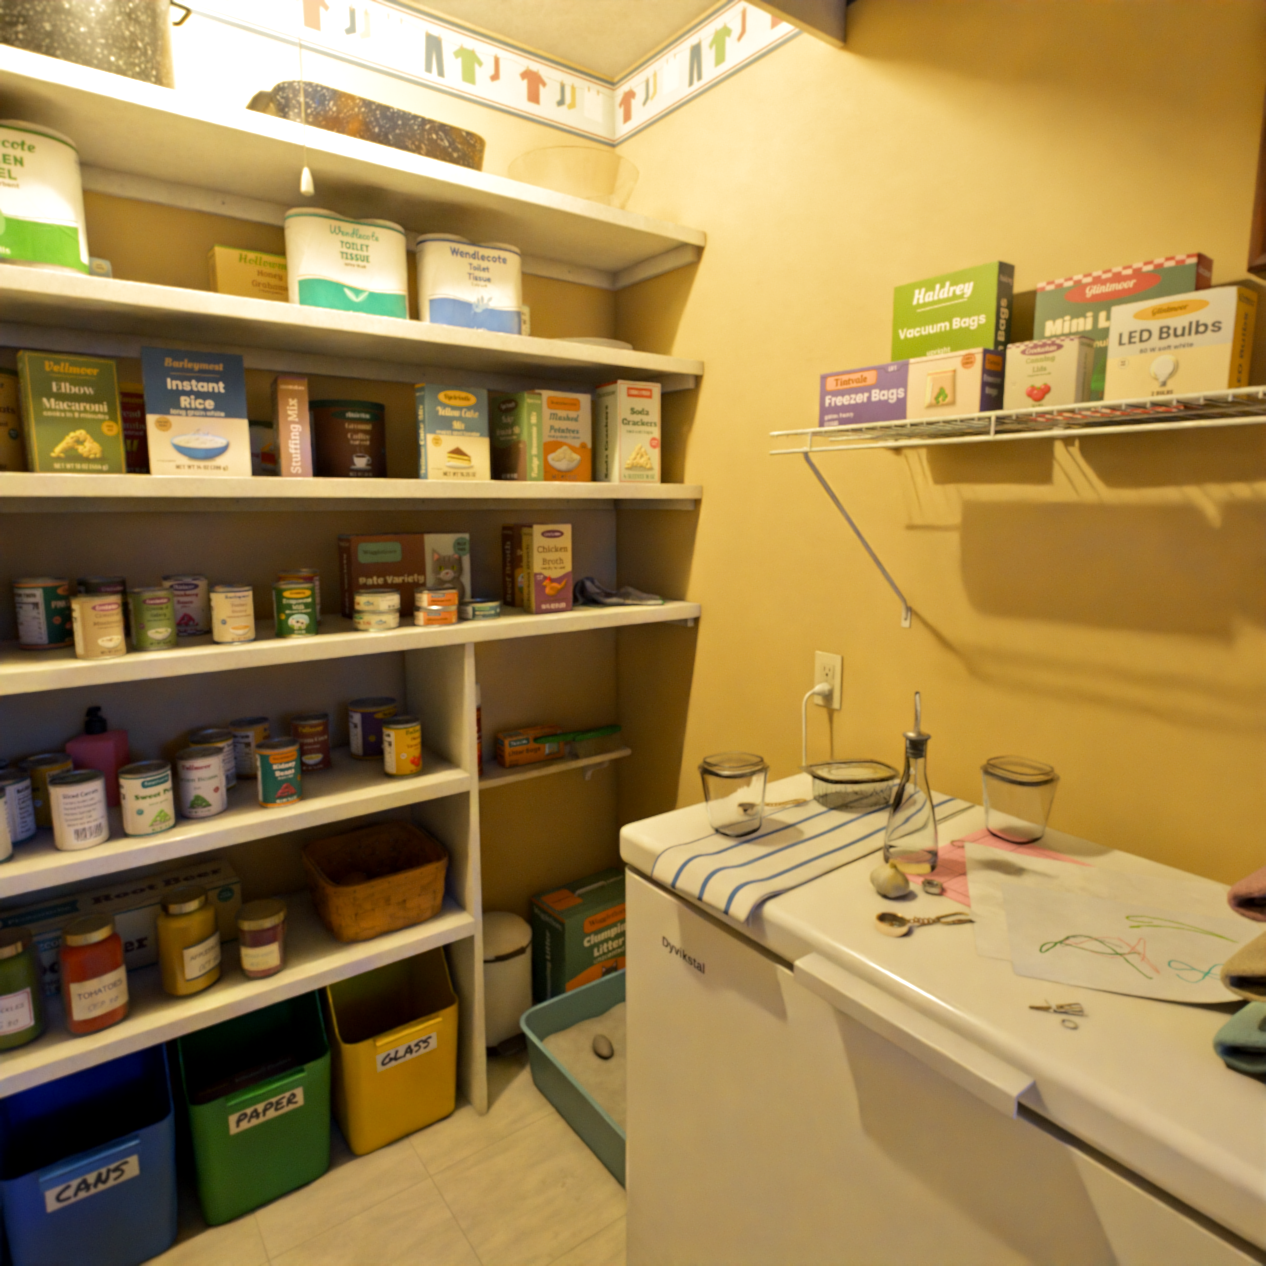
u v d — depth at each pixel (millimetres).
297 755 1497
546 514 2108
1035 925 947
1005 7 1269
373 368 1779
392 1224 1508
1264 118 1005
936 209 1392
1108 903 1000
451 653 1680
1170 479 1141
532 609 1794
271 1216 1525
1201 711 1134
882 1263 897
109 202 1481
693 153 1866
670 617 1925
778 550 1758
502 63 1896
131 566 1568
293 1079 1520
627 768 2301
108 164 1438
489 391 1972
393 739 1623
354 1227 1502
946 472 1419
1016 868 1085
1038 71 1237
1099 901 1004
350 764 1721
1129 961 874
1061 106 1215
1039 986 832
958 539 1412
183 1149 1683
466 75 1848
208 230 1580
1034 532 1303
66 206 1222
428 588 1668
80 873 1263
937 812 1288
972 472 1380
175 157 1409
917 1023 807
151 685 1612
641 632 2190
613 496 1786
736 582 1873
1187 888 1041
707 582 1955
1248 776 1096
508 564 1913
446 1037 1736
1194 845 1156
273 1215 1527
